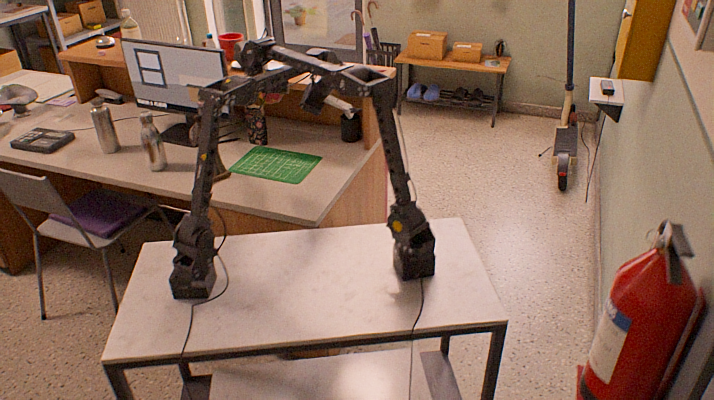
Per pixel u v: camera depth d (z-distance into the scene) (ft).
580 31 12.235
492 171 11.243
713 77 4.163
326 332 4.230
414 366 5.956
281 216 5.684
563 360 7.010
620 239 6.931
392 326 4.274
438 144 12.332
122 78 8.455
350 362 6.017
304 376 5.862
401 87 13.387
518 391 6.614
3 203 8.205
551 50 12.677
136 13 15.871
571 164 10.777
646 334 3.466
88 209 7.443
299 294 4.604
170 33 15.827
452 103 13.096
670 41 6.072
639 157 6.673
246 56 5.200
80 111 8.082
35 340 7.428
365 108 6.561
